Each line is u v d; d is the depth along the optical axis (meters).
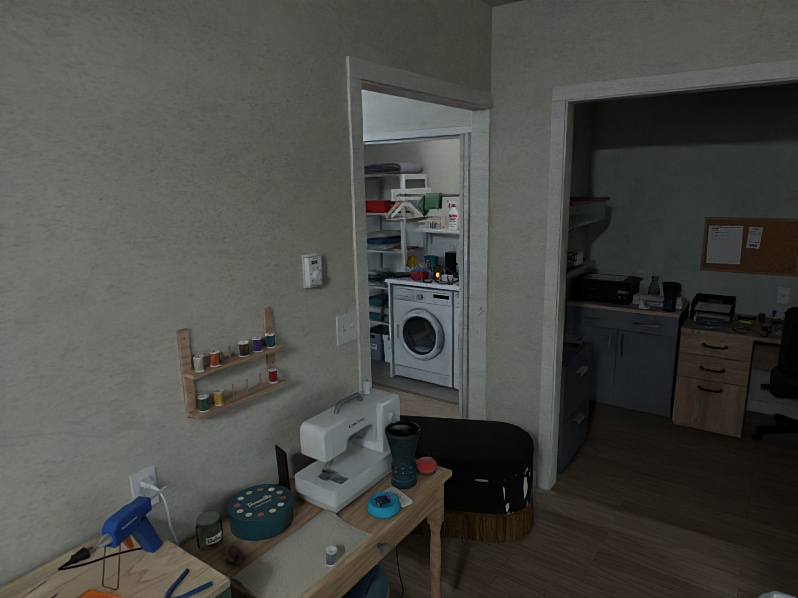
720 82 2.245
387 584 1.792
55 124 1.184
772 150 3.689
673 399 3.992
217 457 1.645
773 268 3.805
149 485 1.423
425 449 2.660
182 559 1.255
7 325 1.152
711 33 2.241
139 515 1.219
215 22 1.476
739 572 2.423
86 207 1.256
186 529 1.582
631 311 3.925
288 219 1.774
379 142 4.216
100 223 1.286
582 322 4.149
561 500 2.986
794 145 3.616
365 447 1.918
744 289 3.941
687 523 2.769
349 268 2.055
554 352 2.903
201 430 1.586
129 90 1.307
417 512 1.799
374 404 1.843
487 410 3.226
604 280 4.114
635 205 4.254
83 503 1.327
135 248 1.363
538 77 2.679
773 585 2.343
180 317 1.489
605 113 4.250
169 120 1.399
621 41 2.438
